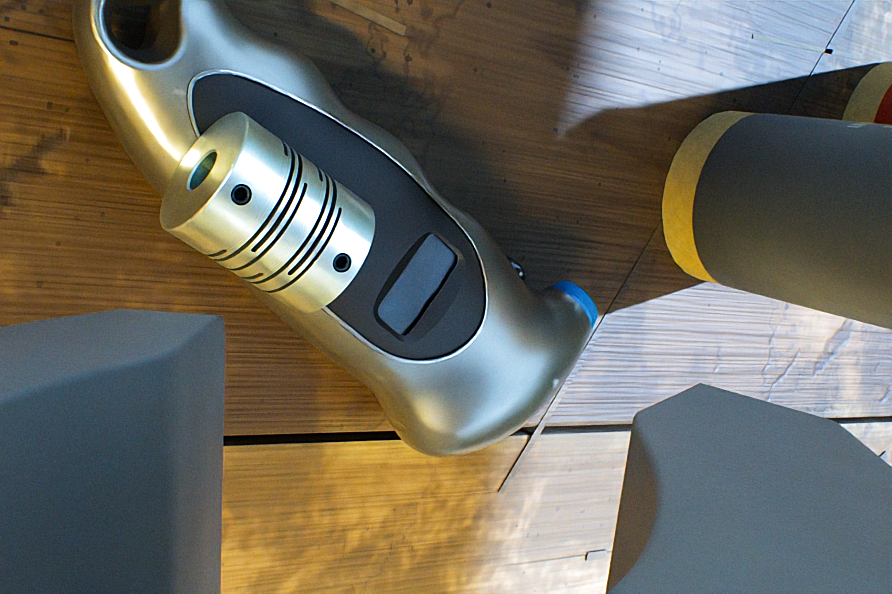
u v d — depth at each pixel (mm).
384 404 248
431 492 283
